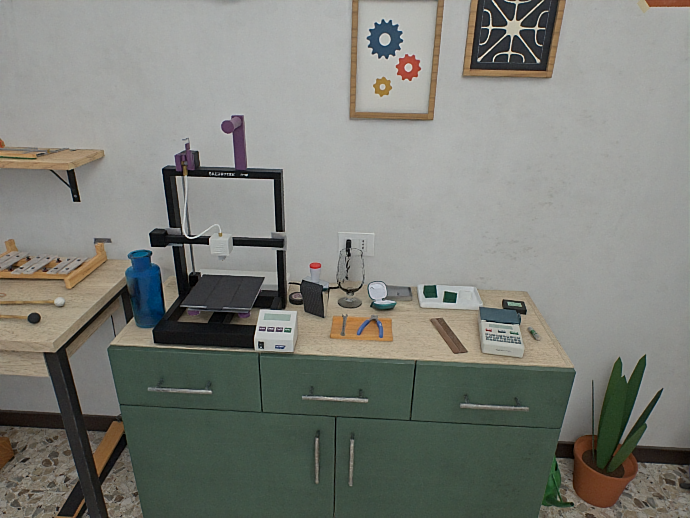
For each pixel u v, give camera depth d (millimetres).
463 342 1302
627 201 1461
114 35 1352
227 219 1557
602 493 1627
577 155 1414
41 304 1284
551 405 1240
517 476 1345
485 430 1285
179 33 1340
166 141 1465
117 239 1608
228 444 1357
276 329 1231
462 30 1298
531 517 1407
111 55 1374
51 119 1458
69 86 1415
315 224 1547
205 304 1282
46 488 1696
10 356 1185
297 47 1338
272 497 1433
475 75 1318
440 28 1276
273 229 1562
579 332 1653
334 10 1296
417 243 1554
